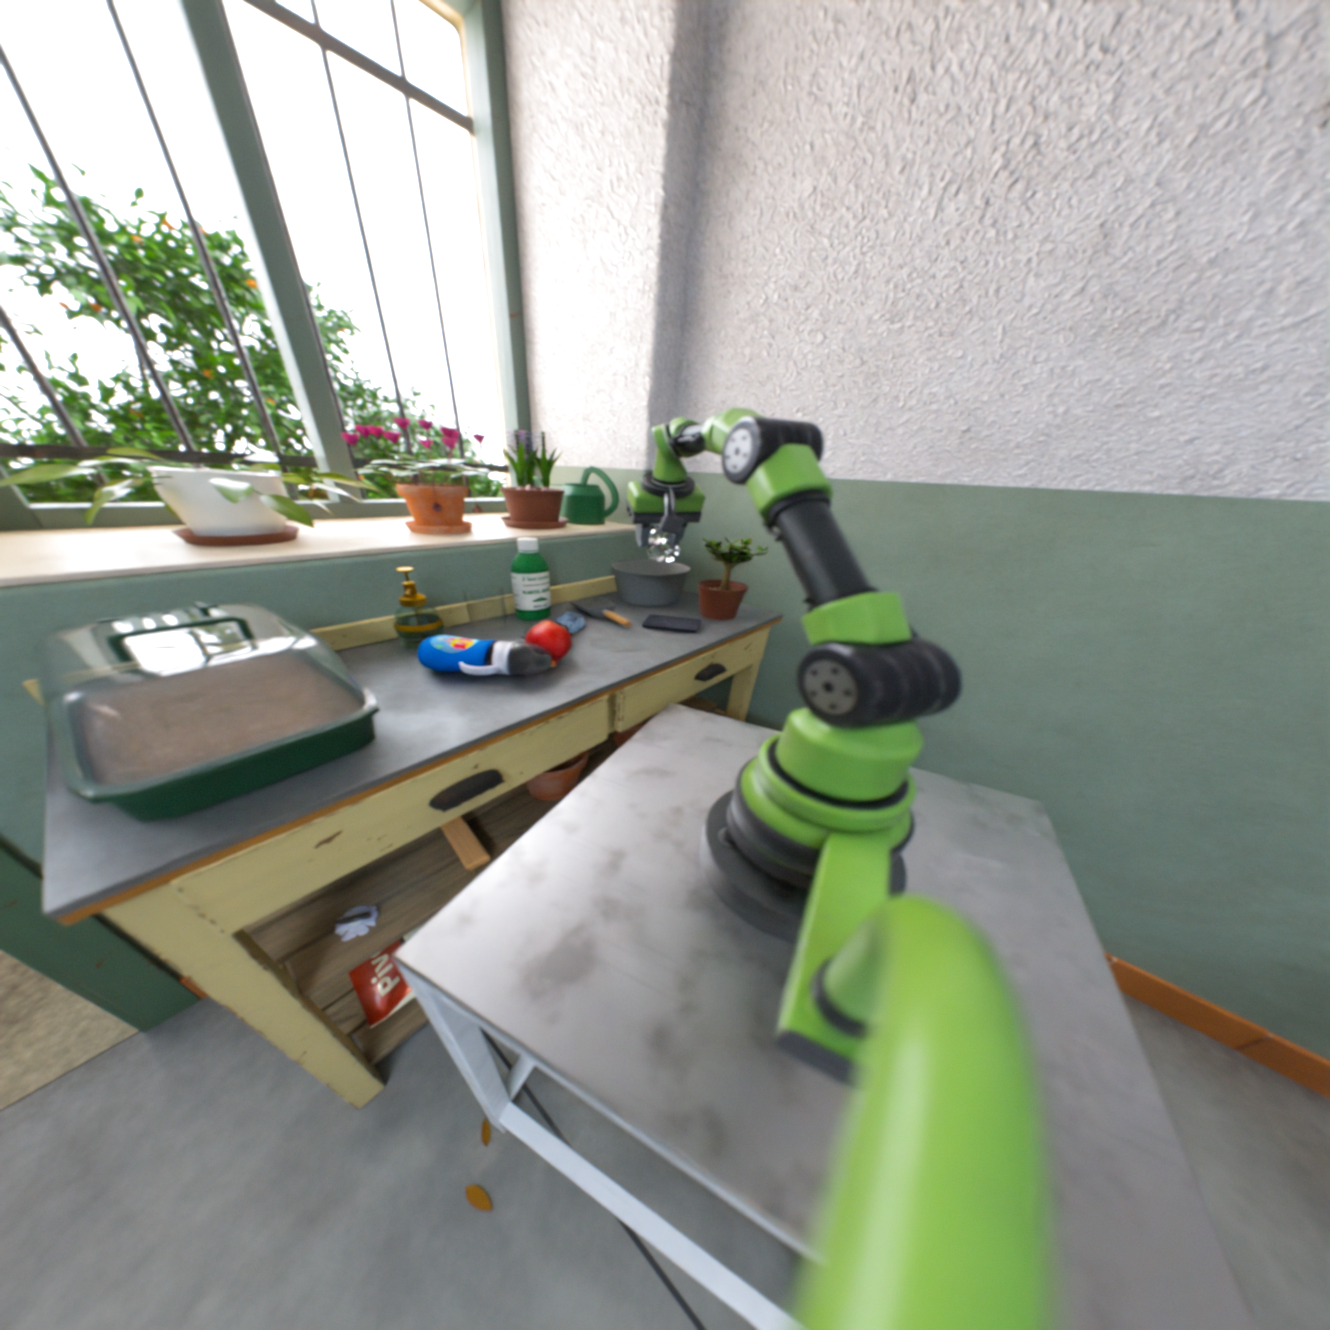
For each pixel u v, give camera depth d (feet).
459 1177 2.072
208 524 2.131
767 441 1.105
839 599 0.988
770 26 2.204
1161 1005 2.849
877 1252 0.189
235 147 2.270
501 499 4.219
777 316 2.689
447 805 1.594
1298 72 1.461
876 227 2.253
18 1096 2.262
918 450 2.514
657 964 1.115
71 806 1.242
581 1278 1.829
